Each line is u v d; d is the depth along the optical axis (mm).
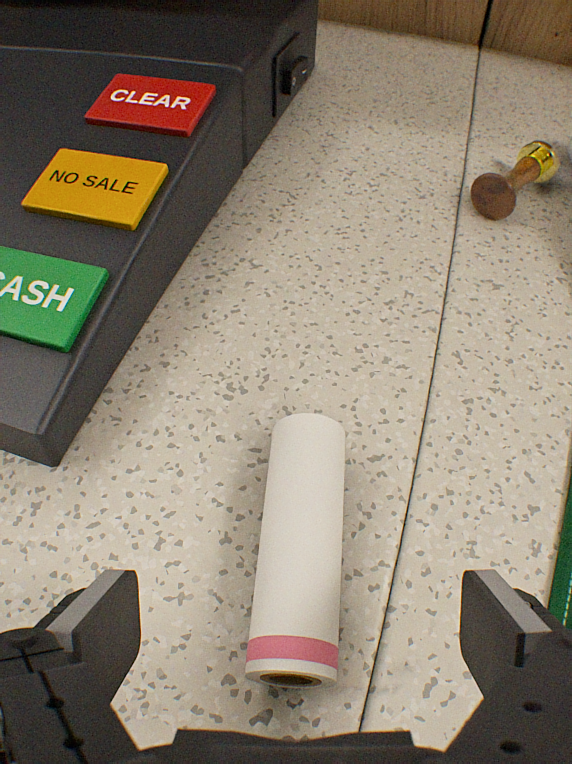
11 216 231
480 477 204
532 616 101
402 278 270
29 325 199
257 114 314
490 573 125
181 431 213
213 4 342
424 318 254
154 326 246
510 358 241
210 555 183
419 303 260
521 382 233
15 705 63
